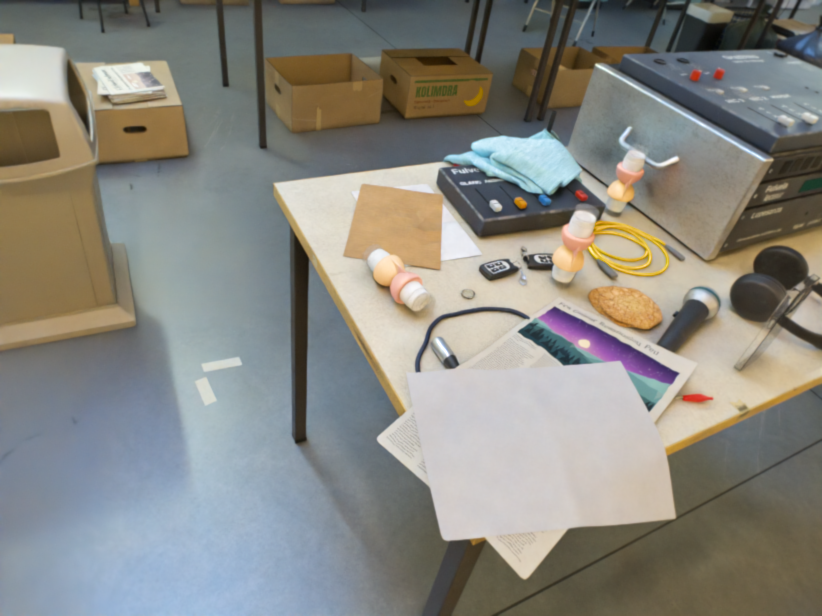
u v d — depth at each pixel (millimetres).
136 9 3843
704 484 1541
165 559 1215
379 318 784
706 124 944
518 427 664
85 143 1317
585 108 1165
